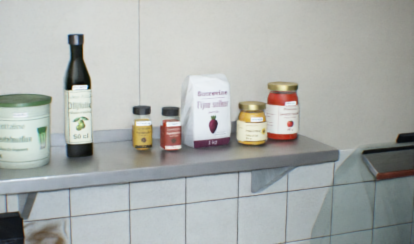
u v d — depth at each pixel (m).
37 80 1.529
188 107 1.542
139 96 1.635
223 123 1.565
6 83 1.503
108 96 1.601
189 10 1.643
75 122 1.431
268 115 1.639
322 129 1.854
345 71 1.850
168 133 1.496
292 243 1.878
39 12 1.504
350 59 1.850
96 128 1.603
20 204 1.502
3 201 1.542
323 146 1.578
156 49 1.627
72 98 1.420
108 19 1.569
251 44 1.724
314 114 1.835
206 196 1.746
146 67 1.626
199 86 1.524
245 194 1.790
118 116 1.620
